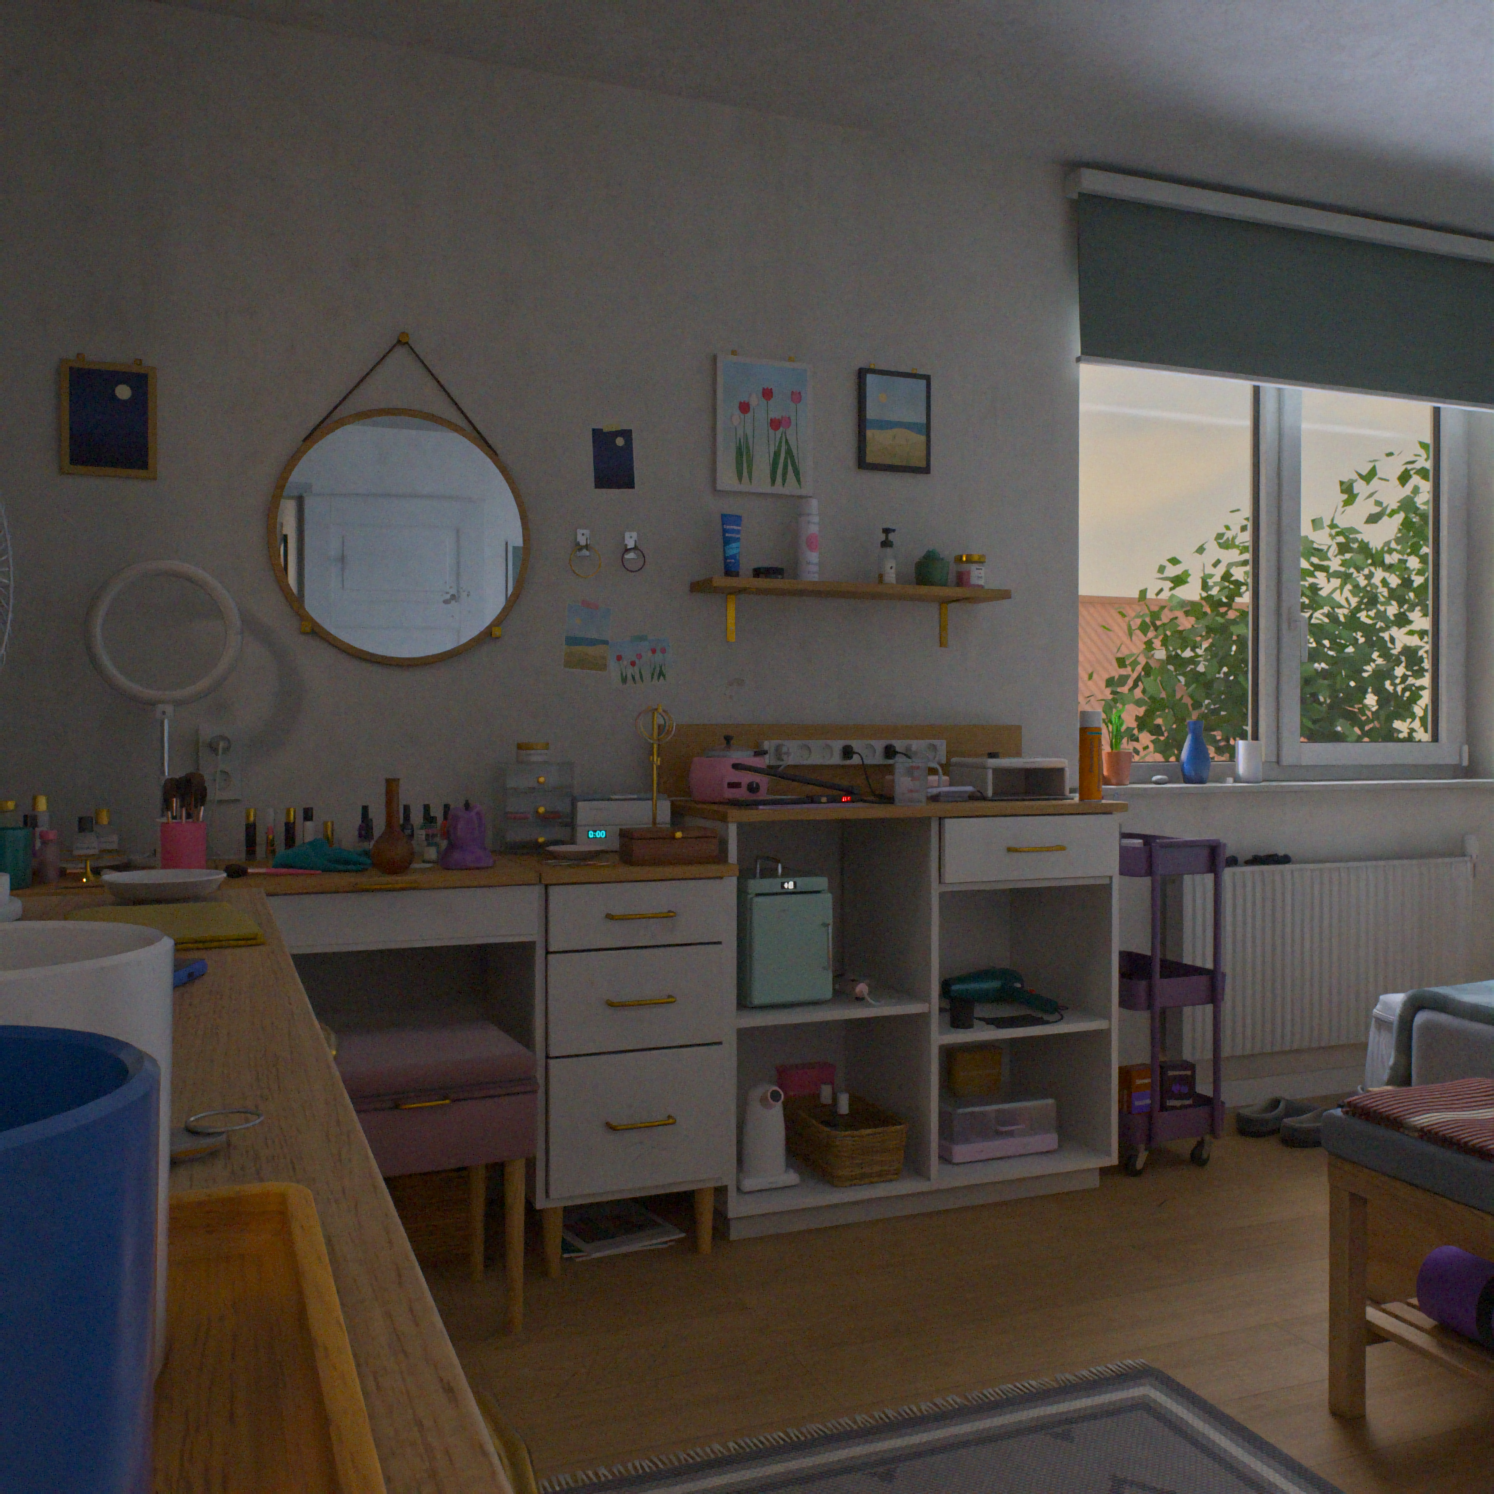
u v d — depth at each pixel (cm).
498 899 248.5
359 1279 37.1
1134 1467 190.4
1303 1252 270.3
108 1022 27.7
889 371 332.7
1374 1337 207.0
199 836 237.9
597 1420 204.3
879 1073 309.9
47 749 267.8
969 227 342.3
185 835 236.2
